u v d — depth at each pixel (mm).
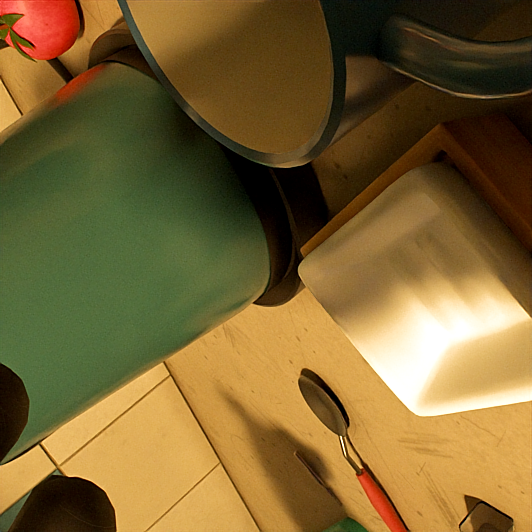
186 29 198
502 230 216
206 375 696
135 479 792
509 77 130
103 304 308
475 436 380
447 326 292
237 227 334
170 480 824
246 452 760
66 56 482
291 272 387
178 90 195
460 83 133
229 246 335
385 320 306
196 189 322
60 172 307
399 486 501
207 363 669
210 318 356
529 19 211
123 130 319
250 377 600
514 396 242
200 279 333
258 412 643
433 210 249
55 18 403
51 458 723
